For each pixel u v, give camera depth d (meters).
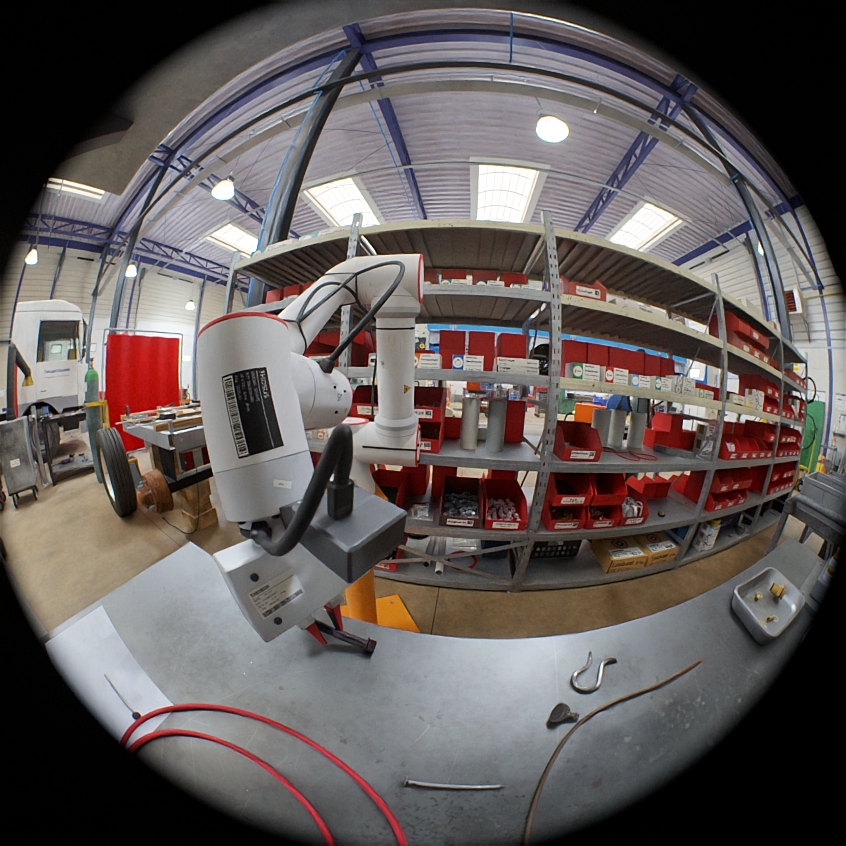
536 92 1.037
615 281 1.216
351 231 1.029
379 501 0.126
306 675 0.123
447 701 0.113
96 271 3.221
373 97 1.407
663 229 4.993
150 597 0.122
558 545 1.317
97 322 4.240
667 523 0.942
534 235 0.979
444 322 1.595
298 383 0.180
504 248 1.172
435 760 0.058
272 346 0.152
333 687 0.117
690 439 1.153
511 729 0.078
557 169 4.419
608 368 0.984
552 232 0.892
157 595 0.131
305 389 0.191
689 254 5.119
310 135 1.436
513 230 0.917
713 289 0.681
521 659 0.148
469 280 13.100
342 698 0.108
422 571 1.293
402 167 4.813
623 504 1.090
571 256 1.092
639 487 1.328
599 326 1.282
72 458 1.073
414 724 0.091
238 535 1.443
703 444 0.973
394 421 0.610
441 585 1.222
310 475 0.167
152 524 1.167
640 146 2.078
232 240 8.245
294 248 1.094
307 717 0.082
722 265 3.472
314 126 1.403
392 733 0.082
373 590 0.769
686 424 6.991
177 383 2.786
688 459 0.945
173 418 1.574
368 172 4.957
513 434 1.396
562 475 1.371
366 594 0.737
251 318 0.139
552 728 0.069
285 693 0.099
